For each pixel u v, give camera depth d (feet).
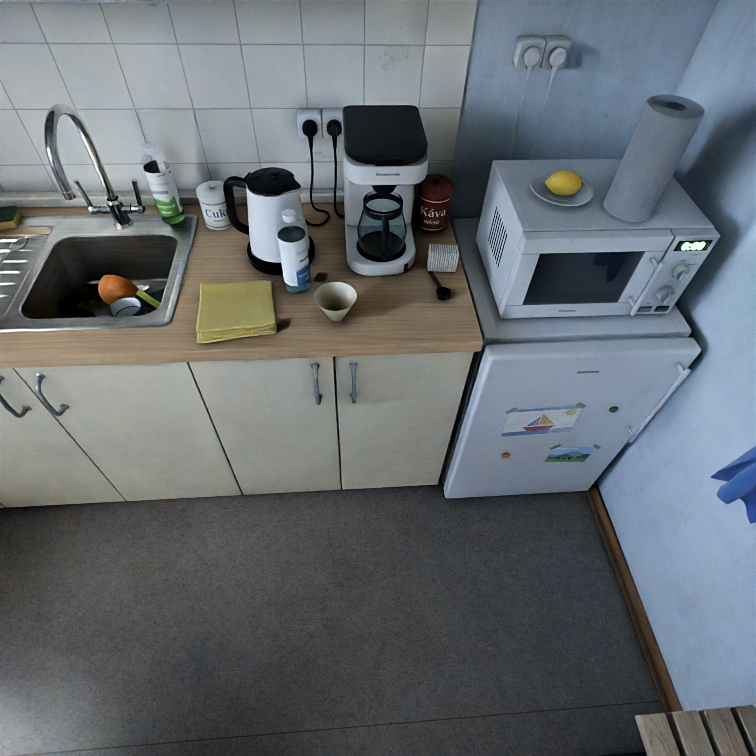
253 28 3.890
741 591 3.989
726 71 3.938
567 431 4.984
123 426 4.547
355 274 4.316
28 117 4.279
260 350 3.771
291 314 3.991
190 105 4.296
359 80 4.237
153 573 5.556
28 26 3.777
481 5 3.901
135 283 4.891
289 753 4.597
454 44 4.076
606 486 6.003
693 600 4.553
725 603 4.165
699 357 4.357
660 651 5.062
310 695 4.883
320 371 4.131
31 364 3.711
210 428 4.673
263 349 3.764
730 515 4.074
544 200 3.875
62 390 4.086
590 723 4.804
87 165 4.640
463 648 5.176
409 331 3.910
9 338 3.751
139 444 4.801
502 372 4.151
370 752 4.618
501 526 6.005
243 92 4.245
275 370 4.080
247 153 4.659
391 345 3.832
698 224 3.731
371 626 5.282
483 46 4.126
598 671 5.079
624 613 5.431
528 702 4.896
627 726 4.797
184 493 5.665
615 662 5.134
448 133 4.647
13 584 5.444
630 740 4.729
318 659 5.077
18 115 4.261
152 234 4.583
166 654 5.068
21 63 3.963
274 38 3.953
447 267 4.322
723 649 4.208
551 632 5.293
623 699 4.934
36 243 4.480
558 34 4.096
